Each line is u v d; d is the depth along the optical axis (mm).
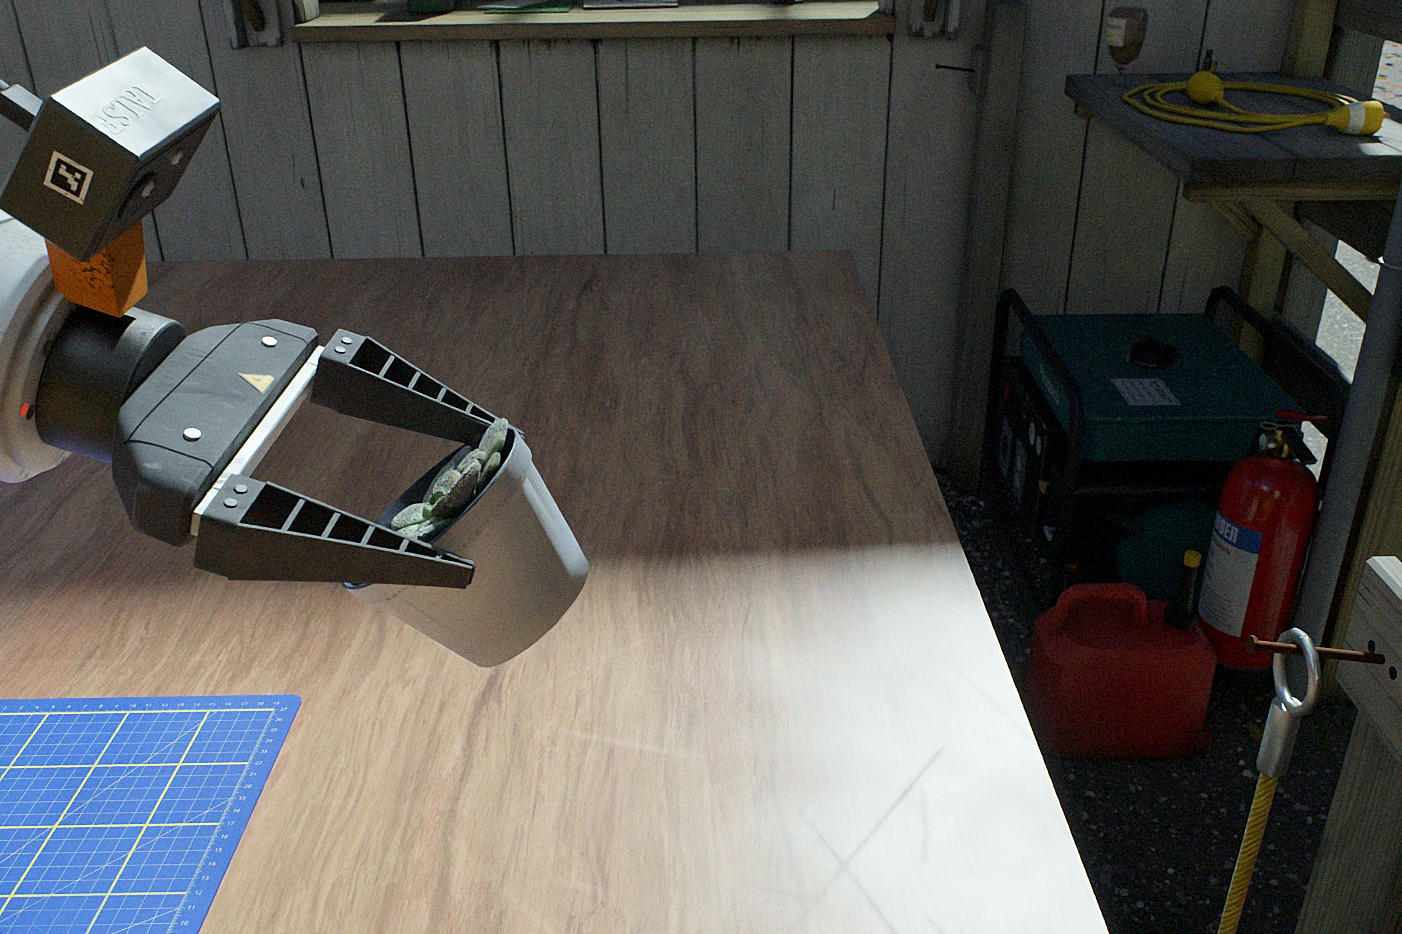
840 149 2580
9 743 742
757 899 627
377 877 644
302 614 866
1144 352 2313
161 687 793
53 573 920
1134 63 2495
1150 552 2212
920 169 2597
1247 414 2123
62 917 620
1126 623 1991
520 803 692
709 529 963
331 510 432
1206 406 2155
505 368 1265
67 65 2520
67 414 438
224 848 661
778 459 1070
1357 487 1883
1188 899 1754
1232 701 2150
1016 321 2749
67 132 379
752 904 624
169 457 418
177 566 926
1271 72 2443
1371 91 2425
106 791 703
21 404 427
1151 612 2018
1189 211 2632
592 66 2509
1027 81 2513
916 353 2787
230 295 1484
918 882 635
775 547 937
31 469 453
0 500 1024
